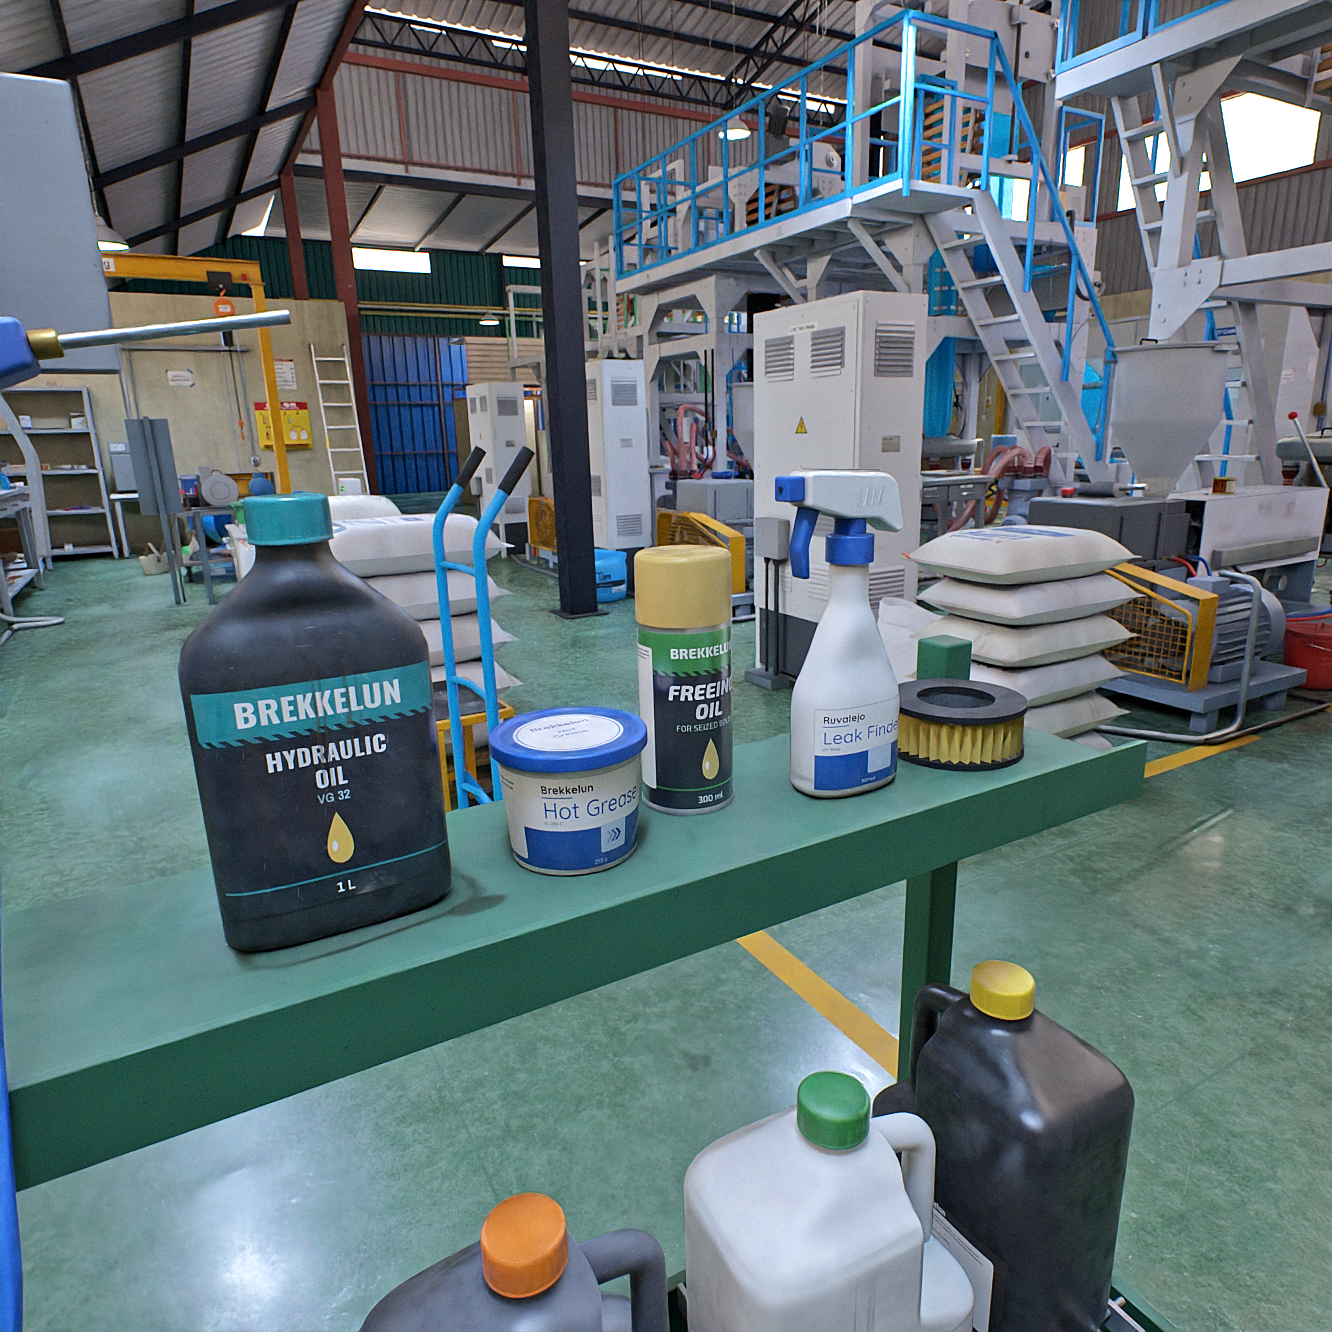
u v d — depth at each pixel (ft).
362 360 37.664
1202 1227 4.428
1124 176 48.757
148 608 22.054
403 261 62.074
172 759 11.417
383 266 61.513
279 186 46.046
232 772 1.371
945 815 1.832
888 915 7.325
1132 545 12.723
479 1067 5.691
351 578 1.432
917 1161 2.018
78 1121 1.127
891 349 11.620
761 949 6.893
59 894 8.043
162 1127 1.180
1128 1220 4.478
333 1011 1.264
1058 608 9.241
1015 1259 2.107
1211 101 15.751
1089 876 7.862
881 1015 6.086
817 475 1.823
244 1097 1.227
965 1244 2.227
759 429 13.576
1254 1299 4.060
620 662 15.621
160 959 1.456
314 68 32.800
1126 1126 2.131
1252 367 18.093
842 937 7.028
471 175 50.905
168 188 39.012
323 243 59.053
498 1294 1.552
